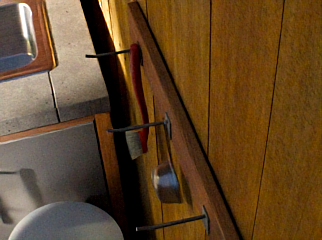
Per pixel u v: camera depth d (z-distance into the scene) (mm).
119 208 1648
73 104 1272
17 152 1371
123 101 1530
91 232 1412
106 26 1516
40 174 1450
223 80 550
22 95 1296
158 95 818
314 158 374
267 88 436
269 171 472
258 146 491
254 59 449
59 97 1286
